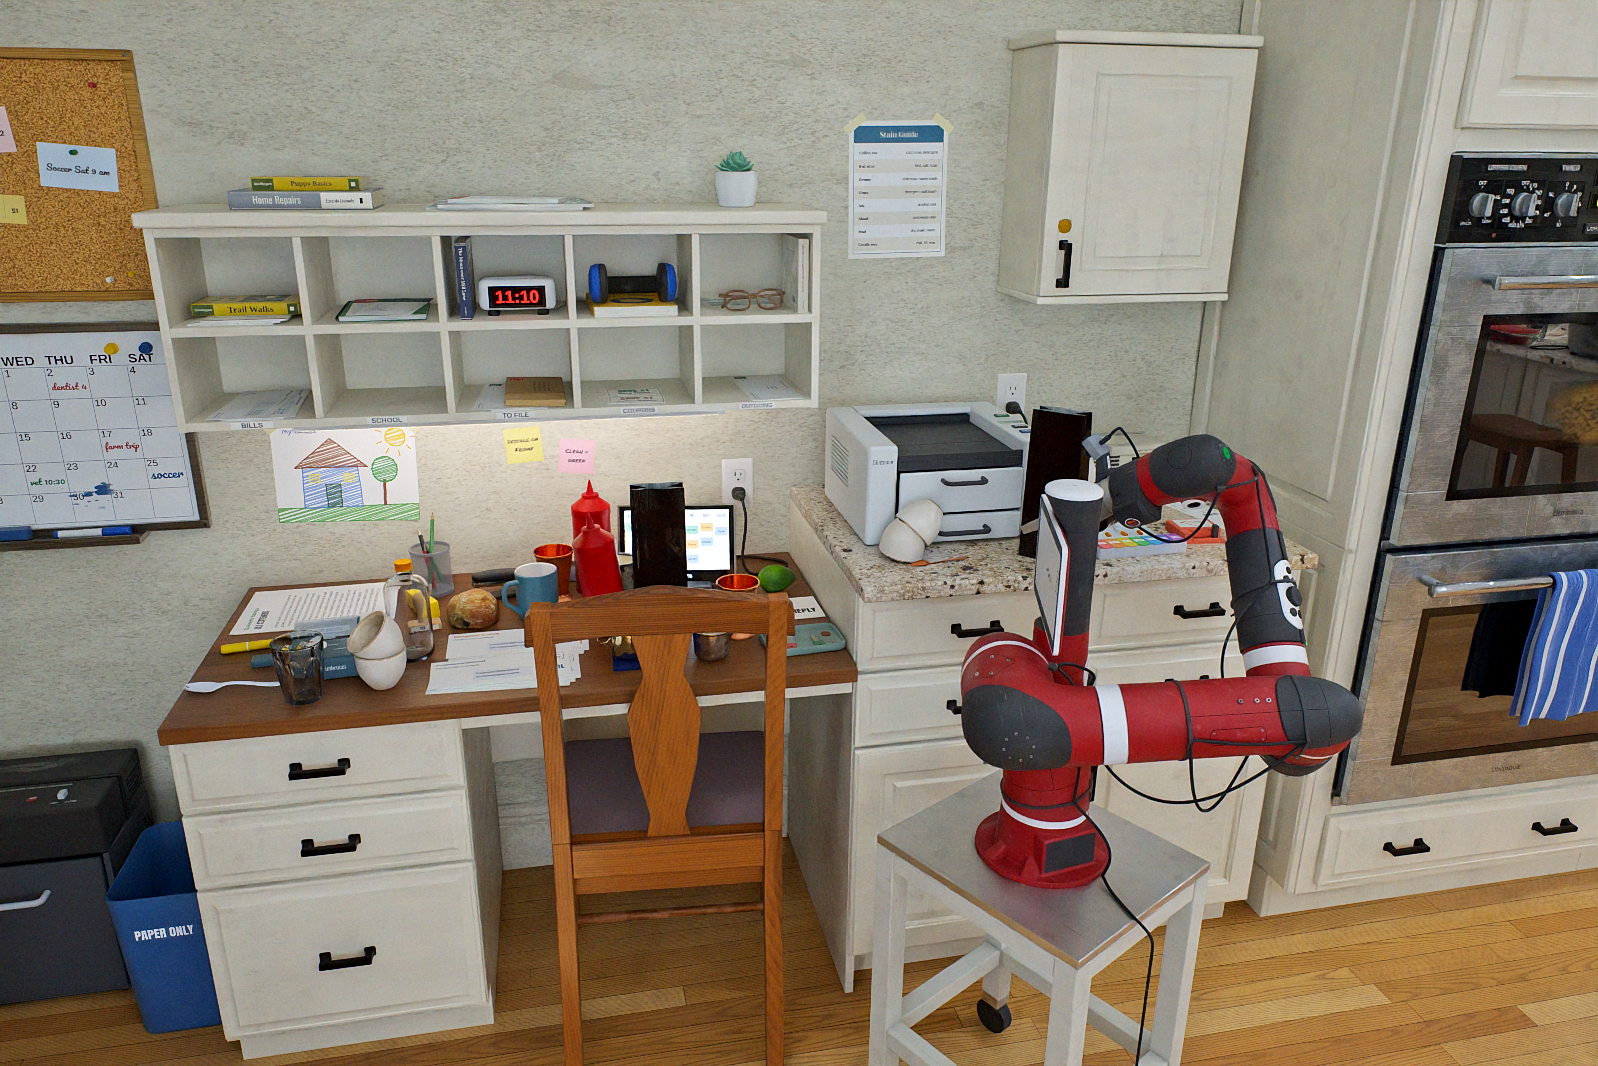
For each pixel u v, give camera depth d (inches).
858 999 89.91
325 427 80.76
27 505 86.57
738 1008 88.86
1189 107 87.40
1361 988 91.60
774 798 76.98
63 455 85.97
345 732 73.88
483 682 76.14
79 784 87.12
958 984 80.78
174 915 82.42
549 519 96.22
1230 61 87.17
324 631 80.97
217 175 82.57
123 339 84.29
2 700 91.34
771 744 75.12
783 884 103.74
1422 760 91.34
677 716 73.18
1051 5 91.39
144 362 85.10
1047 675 62.13
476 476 93.70
